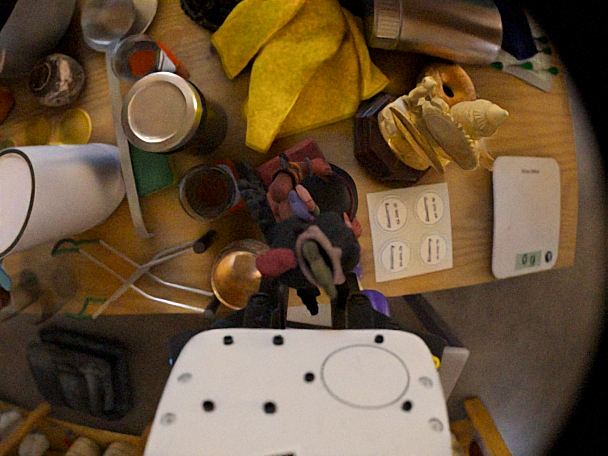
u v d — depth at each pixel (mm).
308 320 1013
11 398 1896
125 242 447
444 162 278
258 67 342
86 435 1624
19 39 294
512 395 1298
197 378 106
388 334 117
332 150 378
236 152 396
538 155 323
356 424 80
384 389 91
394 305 1285
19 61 335
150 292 460
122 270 459
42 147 273
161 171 390
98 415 1413
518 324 1206
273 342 118
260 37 323
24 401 1861
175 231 432
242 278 425
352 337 118
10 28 264
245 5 323
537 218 330
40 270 486
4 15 314
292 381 99
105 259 459
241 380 103
